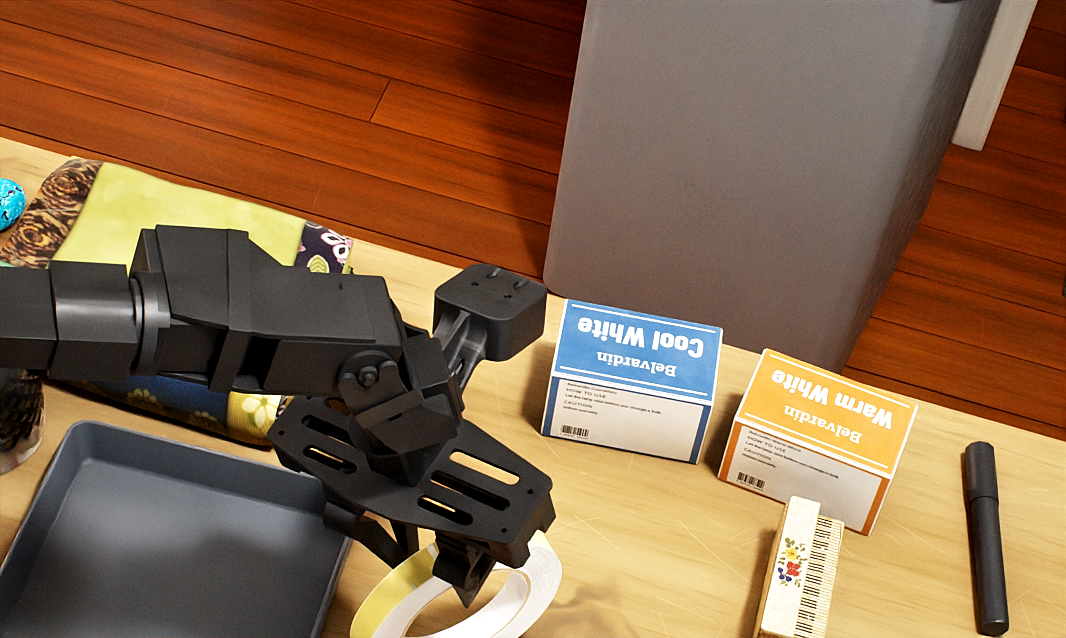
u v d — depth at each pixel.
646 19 2.014
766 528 1.276
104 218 1.335
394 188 2.449
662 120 2.094
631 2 2.008
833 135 2.005
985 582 1.249
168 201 1.346
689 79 2.041
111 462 1.250
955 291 2.438
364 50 2.596
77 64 2.527
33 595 1.187
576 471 1.289
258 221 1.335
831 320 2.178
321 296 0.937
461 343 1.041
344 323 0.930
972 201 2.537
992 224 2.516
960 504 1.304
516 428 1.305
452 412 0.993
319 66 2.569
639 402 1.264
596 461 1.295
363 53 2.592
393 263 1.383
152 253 0.925
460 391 1.032
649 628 1.221
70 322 0.886
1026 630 1.248
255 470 1.228
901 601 1.252
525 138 2.526
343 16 2.633
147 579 1.202
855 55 1.928
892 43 1.899
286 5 2.634
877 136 1.981
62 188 1.339
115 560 1.208
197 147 2.458
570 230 2.267
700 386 1.263
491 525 1.003
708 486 1.292
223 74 2.542
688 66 2.030
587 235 2.260
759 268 2.174
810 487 1.267
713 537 1.268
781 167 2.064
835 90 1.967
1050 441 1.344
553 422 1.292
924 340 2.384
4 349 0.879
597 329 1.283
